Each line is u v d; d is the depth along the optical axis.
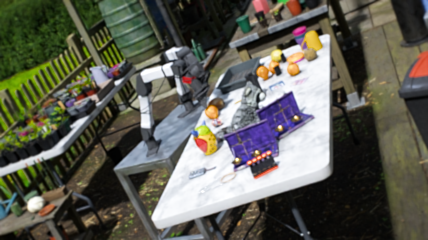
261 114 2.718
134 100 7.916
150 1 7.883
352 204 3.385
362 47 5.842
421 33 5.208
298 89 3.139
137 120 6.976
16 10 16.136
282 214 3.621
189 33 8.975
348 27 6.045
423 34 5.210
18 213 4.180
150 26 7.440
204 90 3.238
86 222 4.834
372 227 3.106
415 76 3.327
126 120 7.194
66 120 4.485
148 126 3.425
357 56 5.635
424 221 2.960
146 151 3.536
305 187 3.793
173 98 7.169
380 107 4.396
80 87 5.105
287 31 4.489
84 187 5.640
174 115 3.960
